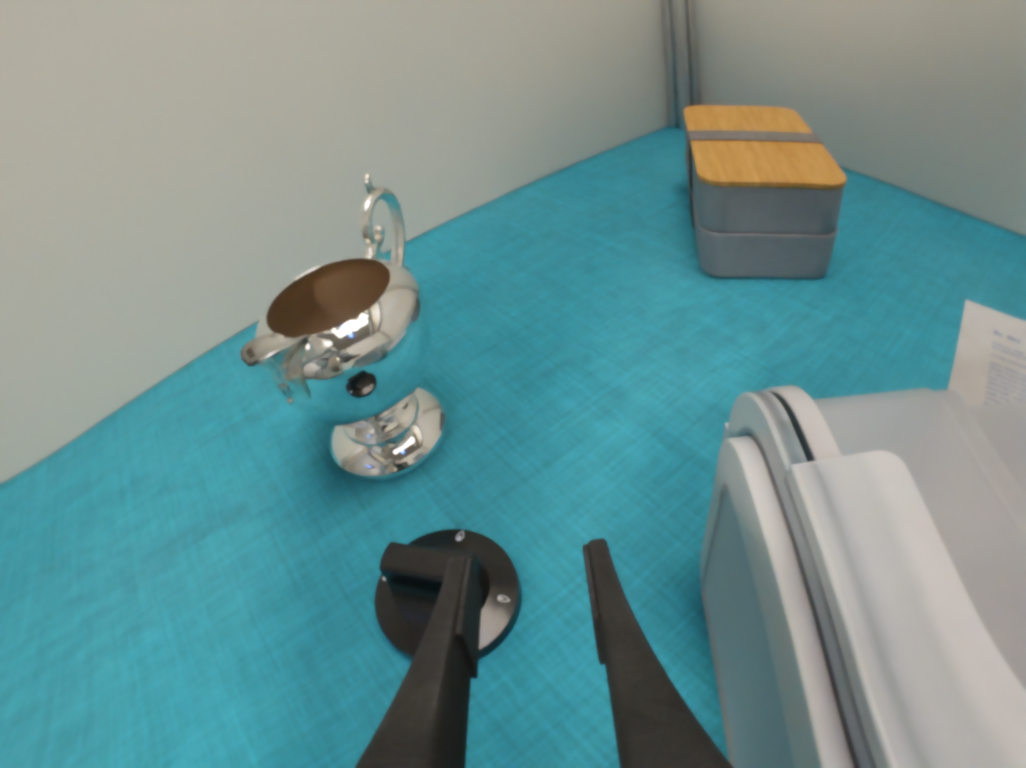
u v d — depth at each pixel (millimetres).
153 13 288
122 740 200
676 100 645
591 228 489
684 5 550
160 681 221
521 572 255
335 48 387
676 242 453
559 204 535
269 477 321
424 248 507
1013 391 277
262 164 399
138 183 337
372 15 390
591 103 581
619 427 313
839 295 372
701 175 359
